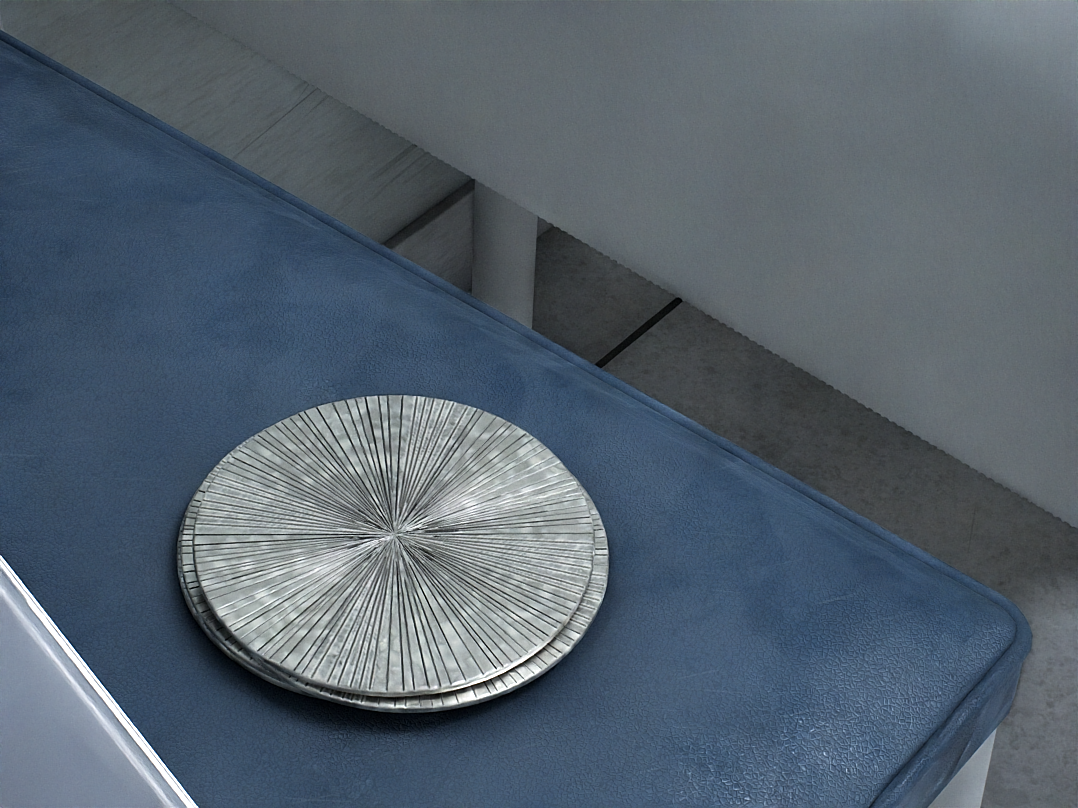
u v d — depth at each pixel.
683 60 0.889
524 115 0.957
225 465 0.726
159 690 0.691
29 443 0.750
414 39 0.974
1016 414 0.875
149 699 0.689
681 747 0.682
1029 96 0.804
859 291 0.893
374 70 0.999
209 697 0.690
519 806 0.668
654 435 0.760
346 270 0.802
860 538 0.743
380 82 1.001
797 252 0.902
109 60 1.191
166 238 0.808
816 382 1.480
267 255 0.804
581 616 0.698
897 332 0.891
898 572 0.729
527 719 0.687
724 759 0.680
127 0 1.181
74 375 0.768
